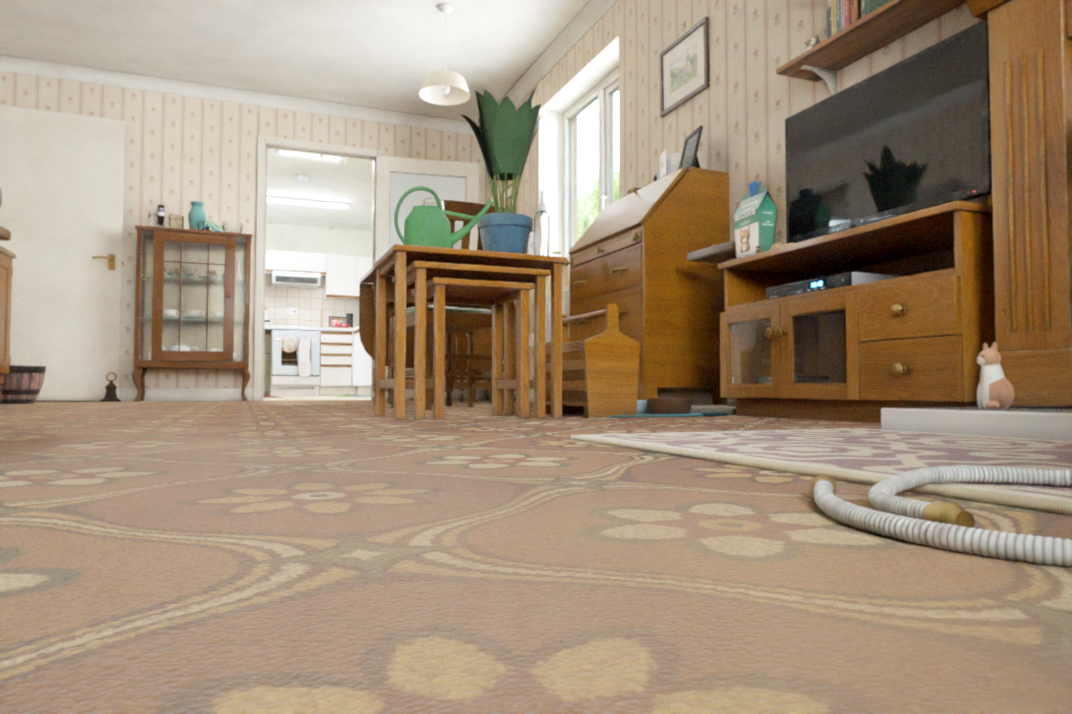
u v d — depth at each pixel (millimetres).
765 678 220
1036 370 1521
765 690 211
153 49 4994
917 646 248
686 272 3066
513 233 2415
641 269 3010
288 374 9594
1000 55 1619
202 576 339
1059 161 1498
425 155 6253
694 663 232
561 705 201
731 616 280
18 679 218
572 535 436
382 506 543
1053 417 1200
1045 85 1526
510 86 5593
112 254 5204
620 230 3153
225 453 992
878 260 2356
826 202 2325
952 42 1918
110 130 5230
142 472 763
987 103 1826
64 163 5110
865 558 377
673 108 3604
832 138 2306
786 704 202
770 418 2267
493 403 2471
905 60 2055
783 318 2221
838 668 228
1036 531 451
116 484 666
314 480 698
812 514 511
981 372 1458
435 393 2134
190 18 4576
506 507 540
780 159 2899
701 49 3398
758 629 265
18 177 4998
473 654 239
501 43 4899
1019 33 1580
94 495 597
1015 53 1587
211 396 5552
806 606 293
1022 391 1547
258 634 259
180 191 5538
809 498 587
